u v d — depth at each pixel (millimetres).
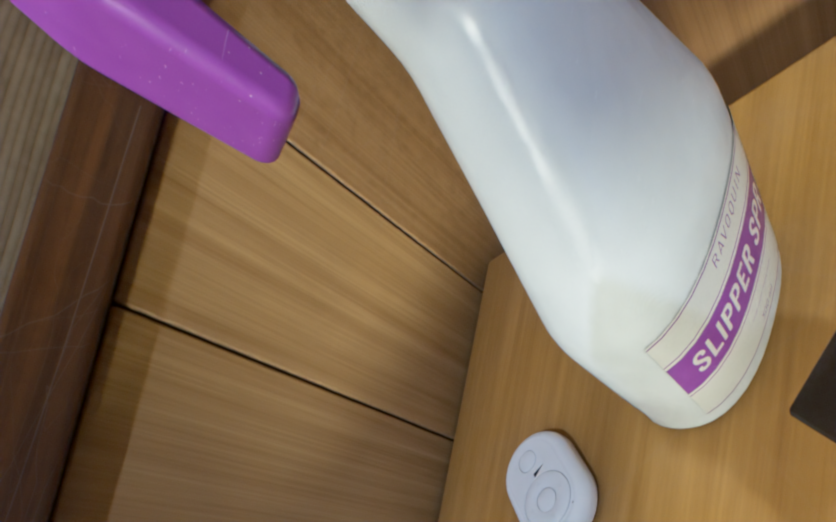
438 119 77
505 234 89
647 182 80
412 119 230
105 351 151
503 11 61
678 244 88
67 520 147
